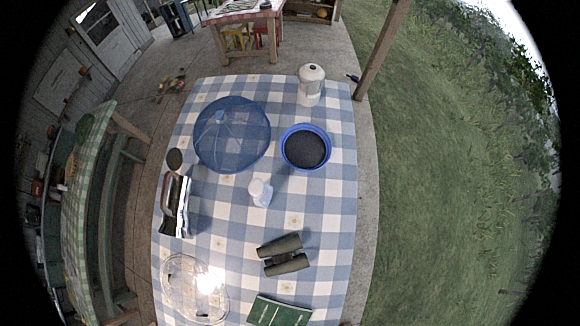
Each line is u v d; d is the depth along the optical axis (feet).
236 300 1.349
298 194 1.761
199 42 6.793
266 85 2.245
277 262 1.426
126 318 1.706
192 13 9.469
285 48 6.158
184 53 6.500
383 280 3.336
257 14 3.445
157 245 1.500
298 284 1.439
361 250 3.694
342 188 1.779
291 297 1.383
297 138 1.952
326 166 1.859
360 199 4.143
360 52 6.287
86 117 1.984
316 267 1.504
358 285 3.351
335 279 1.448
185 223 1.392
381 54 3.132
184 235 1.307
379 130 4.829
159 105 5.269
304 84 1.761
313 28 6.971
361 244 3.749
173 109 5.144
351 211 1.696
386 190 4.207
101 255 1.977
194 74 5.750
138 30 5.827
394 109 5.275
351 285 3.366
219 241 1.582
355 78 5.581
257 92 2.201
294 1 6.077
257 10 3.429
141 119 5.090
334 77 5.542
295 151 1.897
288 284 1.440
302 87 1.837
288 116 2.065
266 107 2.112
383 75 5.915
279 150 1.918
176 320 1.126
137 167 4.388
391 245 3.768
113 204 3.443
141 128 4.934
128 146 4.679
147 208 3.941
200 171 1.833
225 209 1.699
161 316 1.103
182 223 1.357
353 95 5.201
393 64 6.325
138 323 2.199
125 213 3.805
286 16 7.013
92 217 2.634
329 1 5.937
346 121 2.054
